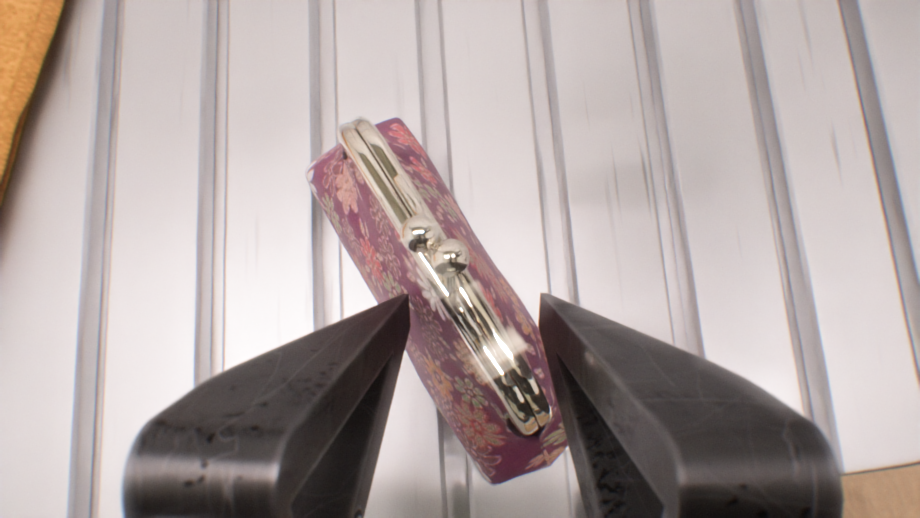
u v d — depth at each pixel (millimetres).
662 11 232
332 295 222
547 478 198
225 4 246
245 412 77
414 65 228
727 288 211
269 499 69
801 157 220
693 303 211
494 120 223
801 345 217
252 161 220
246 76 227
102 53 232
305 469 78
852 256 213
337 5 233
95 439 212
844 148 221
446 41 230
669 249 226
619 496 104
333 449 112
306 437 78
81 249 214
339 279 213
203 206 219
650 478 76
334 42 231
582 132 222
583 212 216
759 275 211
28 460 200
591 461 109
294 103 225
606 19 231
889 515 189
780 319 208
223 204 229
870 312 209
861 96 236
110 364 206
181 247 214
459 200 217
